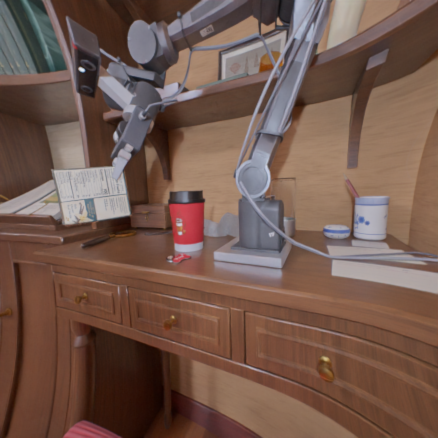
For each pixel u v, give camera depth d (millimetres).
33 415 769
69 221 376
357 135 568
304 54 368
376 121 580
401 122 565
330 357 299
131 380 869
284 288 304
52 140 1121
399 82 562
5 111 1003
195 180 828
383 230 520
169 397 952
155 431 966
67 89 729
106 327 500
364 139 593
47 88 741
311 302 285
